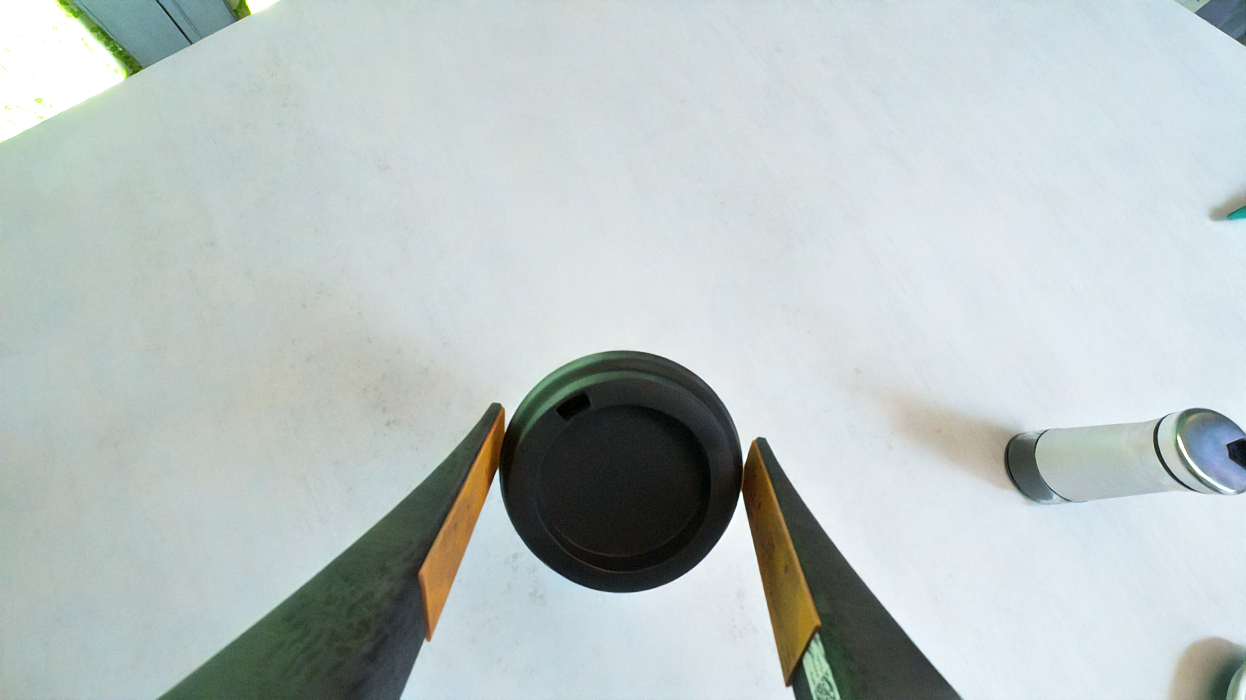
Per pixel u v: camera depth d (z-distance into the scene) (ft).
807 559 0.377
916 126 1.507
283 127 1.295
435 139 1.328
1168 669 1.079
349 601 0.301
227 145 1.263
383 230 1.229
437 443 1.082
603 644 0.990
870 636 0.322
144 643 0.919
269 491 1.020
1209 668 1.087
